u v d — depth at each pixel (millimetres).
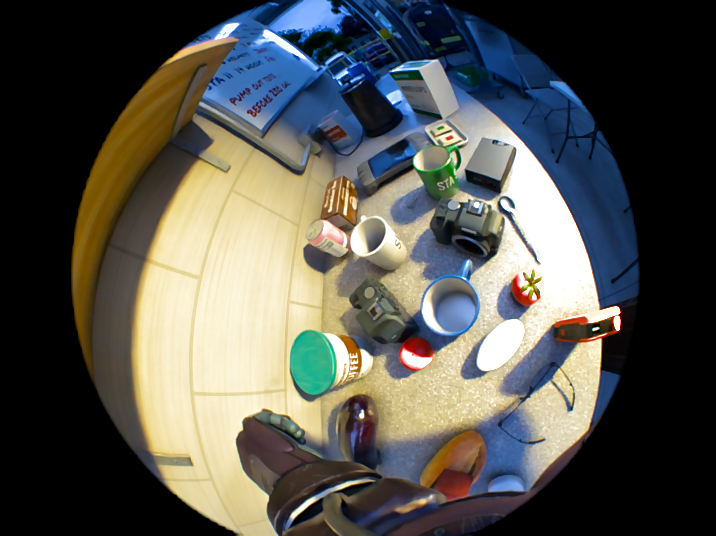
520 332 186
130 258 135
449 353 270
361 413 261
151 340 149
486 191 293
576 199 571
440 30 563
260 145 368
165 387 143
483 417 193
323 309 475
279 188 431
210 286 261
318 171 583
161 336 167
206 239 265
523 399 151
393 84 2457
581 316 93
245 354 288
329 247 418
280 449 69
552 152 686
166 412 124
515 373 189
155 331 159
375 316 274
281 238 416
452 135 355
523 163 241
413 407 272
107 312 85
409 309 339
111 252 100
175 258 210
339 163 651
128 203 124
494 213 215
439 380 264
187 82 81
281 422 121
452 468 137
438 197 346
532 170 227
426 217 368
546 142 718
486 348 216
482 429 184
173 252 208
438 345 286
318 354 275
